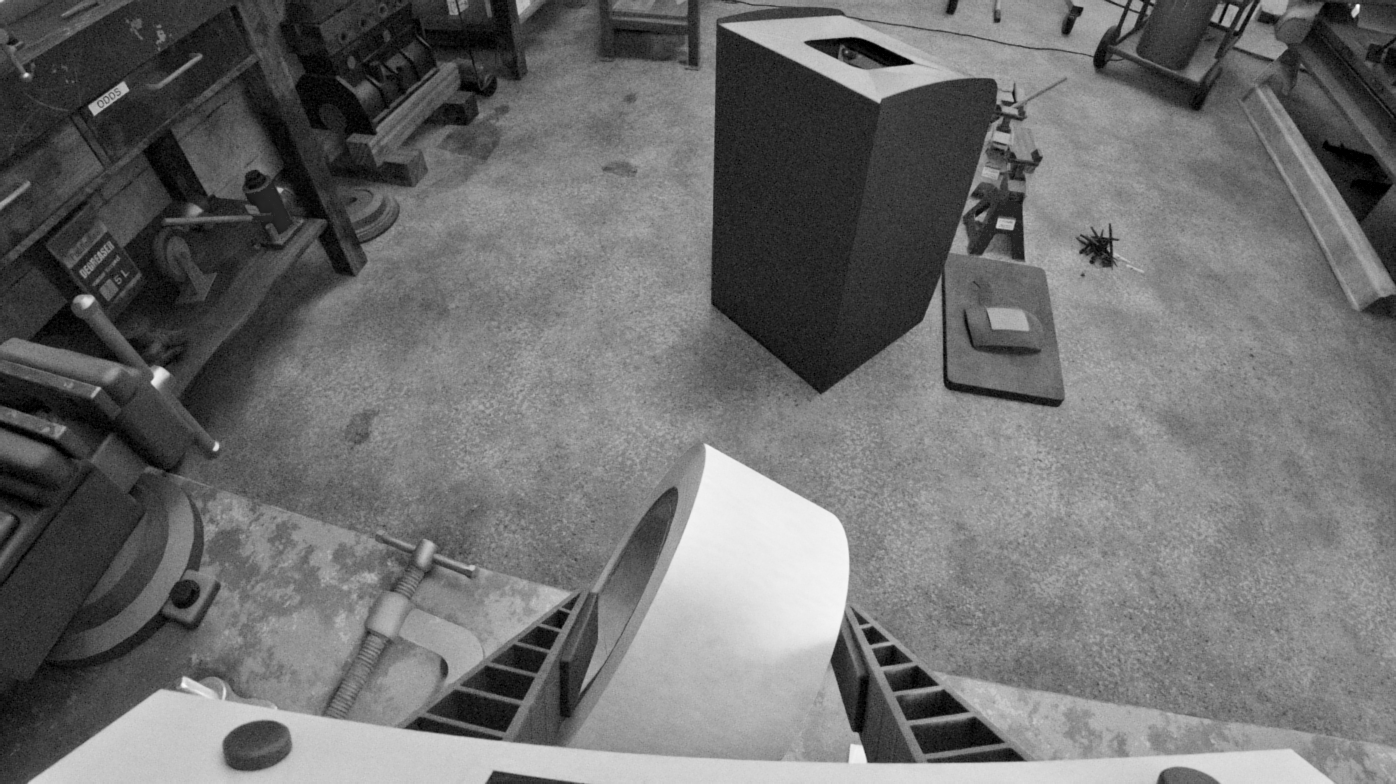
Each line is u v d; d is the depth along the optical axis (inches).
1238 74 114.96
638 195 85.71
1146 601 53.14
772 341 67.73
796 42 49.21
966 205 85.38
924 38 116.32
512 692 4.49
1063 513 58.41
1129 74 111.60
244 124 82.49
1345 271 78.74
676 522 5.88
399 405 65.32
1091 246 78.43
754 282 64.73
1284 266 80.07
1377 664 48.87
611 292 74.91
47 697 15.03
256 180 62.86
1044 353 68.31
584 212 83.60
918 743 4.04
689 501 5.86
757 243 61.05
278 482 59.71
